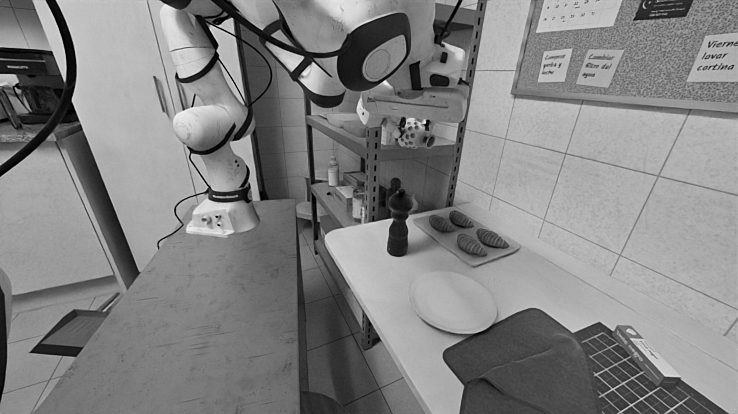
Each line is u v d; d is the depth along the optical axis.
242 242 0.876
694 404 0.422
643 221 0.632
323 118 1.554
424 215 0.976
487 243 0.789
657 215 0.609
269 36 0.216
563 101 0.742
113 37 1.218
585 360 0.481
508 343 0.509
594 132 0.690
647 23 0.569
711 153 0.526
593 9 0.645
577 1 0.671
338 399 1.123
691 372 0.472
